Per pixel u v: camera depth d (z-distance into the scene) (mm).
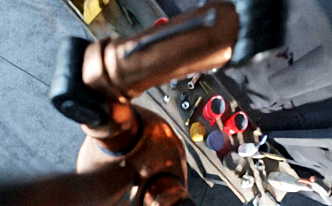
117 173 239
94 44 267
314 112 563
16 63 1410
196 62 243
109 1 737
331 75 431
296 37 432
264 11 204
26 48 1421
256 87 707
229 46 227
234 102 821
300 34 420
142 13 764
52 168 1470
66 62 281
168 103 794
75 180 108
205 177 1273
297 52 458
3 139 1402
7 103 1403
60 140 1477
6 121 1403
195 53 234
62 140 1480
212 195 1758
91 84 276
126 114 408
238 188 871
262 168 896
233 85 845
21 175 75
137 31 761
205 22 213
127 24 753
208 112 765
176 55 238
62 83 272
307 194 959
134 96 294
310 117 587
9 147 1410
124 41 250
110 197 166
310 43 417
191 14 224
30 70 1428
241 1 207
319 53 414
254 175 888
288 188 805
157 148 500
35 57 1433
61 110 311
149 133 492
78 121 340
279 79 569
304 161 844
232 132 808
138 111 499
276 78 576
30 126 1434
